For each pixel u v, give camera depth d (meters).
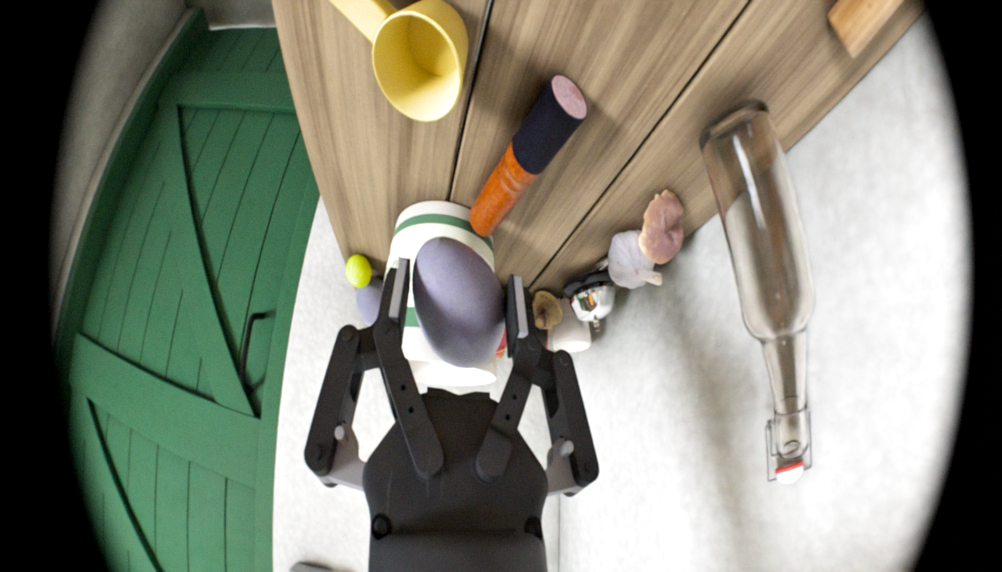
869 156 0.124
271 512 0.384
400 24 0.141
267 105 0.664
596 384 0.513
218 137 0.601
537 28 0.156
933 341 0.067
